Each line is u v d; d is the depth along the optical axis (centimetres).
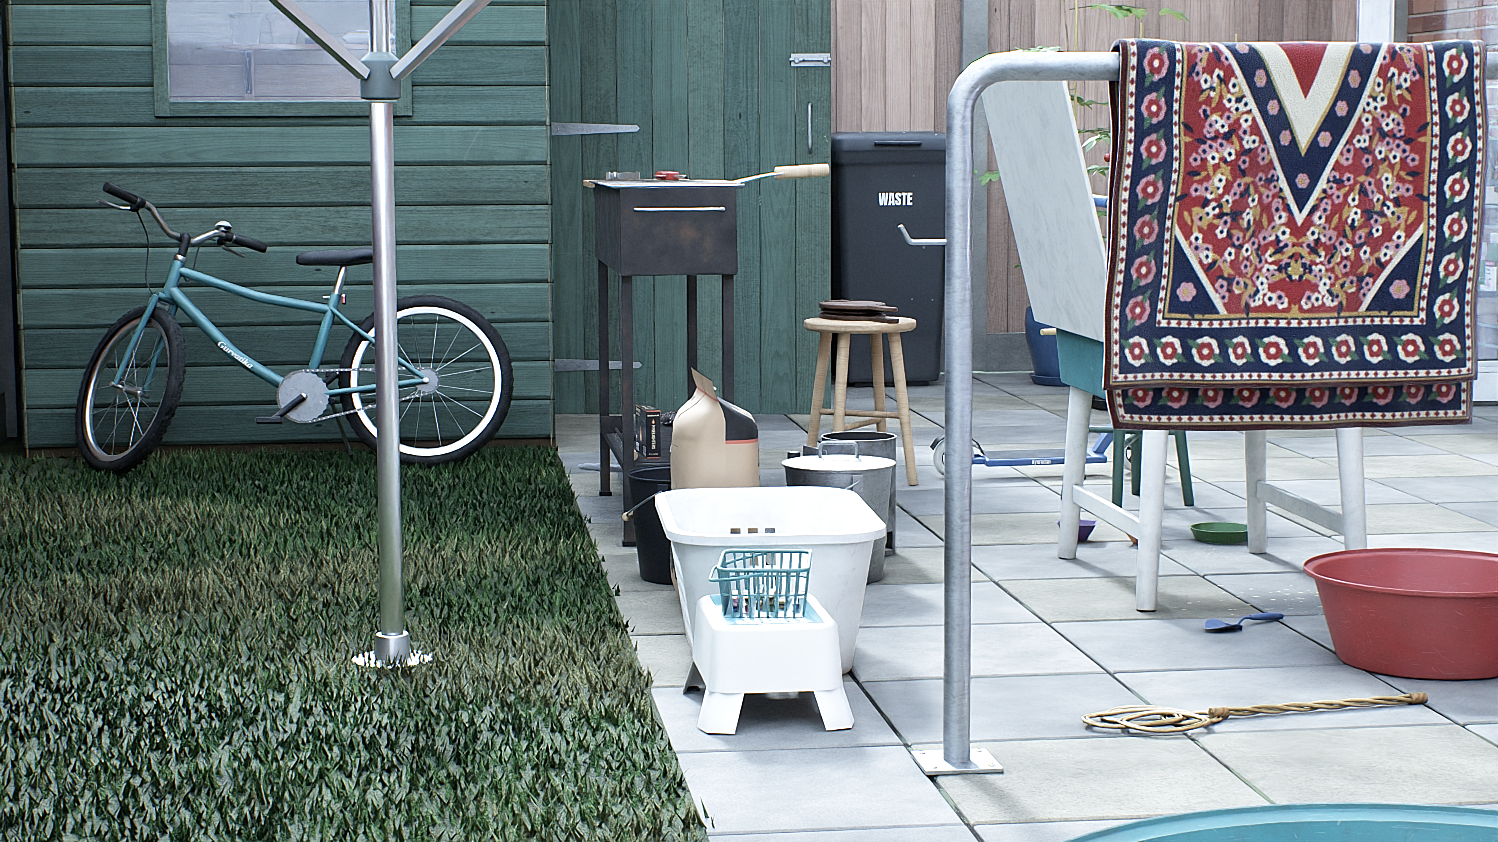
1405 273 374.3
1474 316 376.2
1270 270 372.8
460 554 557.2
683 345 815.2
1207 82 367.1
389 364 445.9
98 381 723.2
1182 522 610.4
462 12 426.6
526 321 755.4
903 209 925.2
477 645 463.3
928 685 432.1
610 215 596.9
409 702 417.0
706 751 387.1
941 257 930.6
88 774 370.4
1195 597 512.0
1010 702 418.7
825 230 808.7
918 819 347.5
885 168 921.6
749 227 809.8
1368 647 437.7
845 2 979.8
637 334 815.5
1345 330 374.5
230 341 744.0
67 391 739.5
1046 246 527.6
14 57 726.7
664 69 805.2
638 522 531.1
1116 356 368.6
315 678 439.8
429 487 677.1
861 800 357.5
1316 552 565.8
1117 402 377.3
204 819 346.2
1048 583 528.2
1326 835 279.0
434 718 407.4
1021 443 767.6
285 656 454.6
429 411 754.1
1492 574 461.4
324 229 744.0
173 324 700.3
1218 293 370.8
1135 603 505.6
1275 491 547.7
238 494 663.0
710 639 400.8
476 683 435.2
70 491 657.6
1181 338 371.5
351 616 496.2
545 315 755.3
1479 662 431.9
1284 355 372.7
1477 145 373.3
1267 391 380.2
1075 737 394.7
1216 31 1000.4
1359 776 369.5
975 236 992.4
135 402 742.5
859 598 437.1
